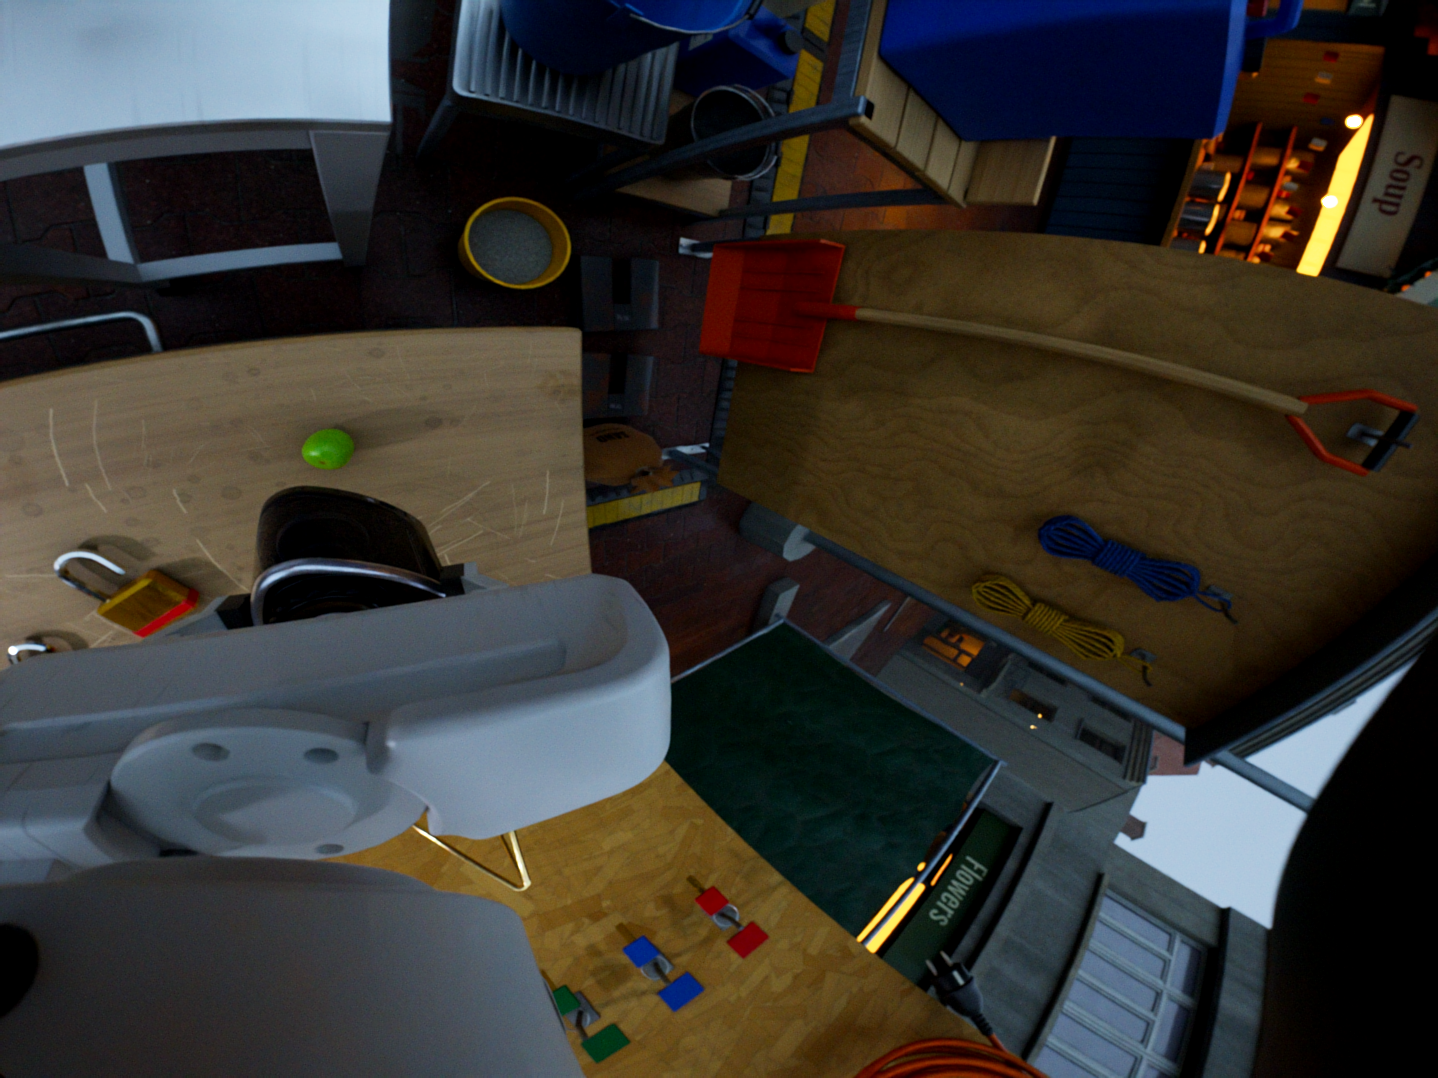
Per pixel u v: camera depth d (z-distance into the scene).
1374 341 0.248
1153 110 0.243
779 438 1.097
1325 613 0.361
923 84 0.329
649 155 0.725
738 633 3.106
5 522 0.093
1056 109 0.307
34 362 0.331
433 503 0.266
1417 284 0.818
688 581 2.185
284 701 0.068
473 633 0.100
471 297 0.831
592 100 0.463
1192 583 0.472
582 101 0.457
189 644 0.075
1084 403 0.565
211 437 0.156
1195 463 0.470
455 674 0.087
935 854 1.438
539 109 0.413
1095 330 0.512
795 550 2.118
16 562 0.101
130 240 0.296
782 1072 0.157
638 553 1.788
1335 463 0.309
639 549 1.773
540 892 0.299
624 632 0.098
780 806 1.659
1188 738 0.524
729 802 1.674
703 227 1.067
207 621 0.099
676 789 0.431
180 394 0.136
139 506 0.142
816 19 0.706
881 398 0.841
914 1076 0.131
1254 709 0.424
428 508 0.265
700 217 0.973
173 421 0.139
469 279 0.803
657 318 1.118
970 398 0.705
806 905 0.311
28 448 0.093
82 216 0.275
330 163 0.146
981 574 0.801
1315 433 0.337
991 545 0.768
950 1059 0.140
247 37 0.058
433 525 0.274
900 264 0.693
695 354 1.353
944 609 1.620
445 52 0.448
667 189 0.805
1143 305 0.448
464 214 0.704
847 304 0.810
